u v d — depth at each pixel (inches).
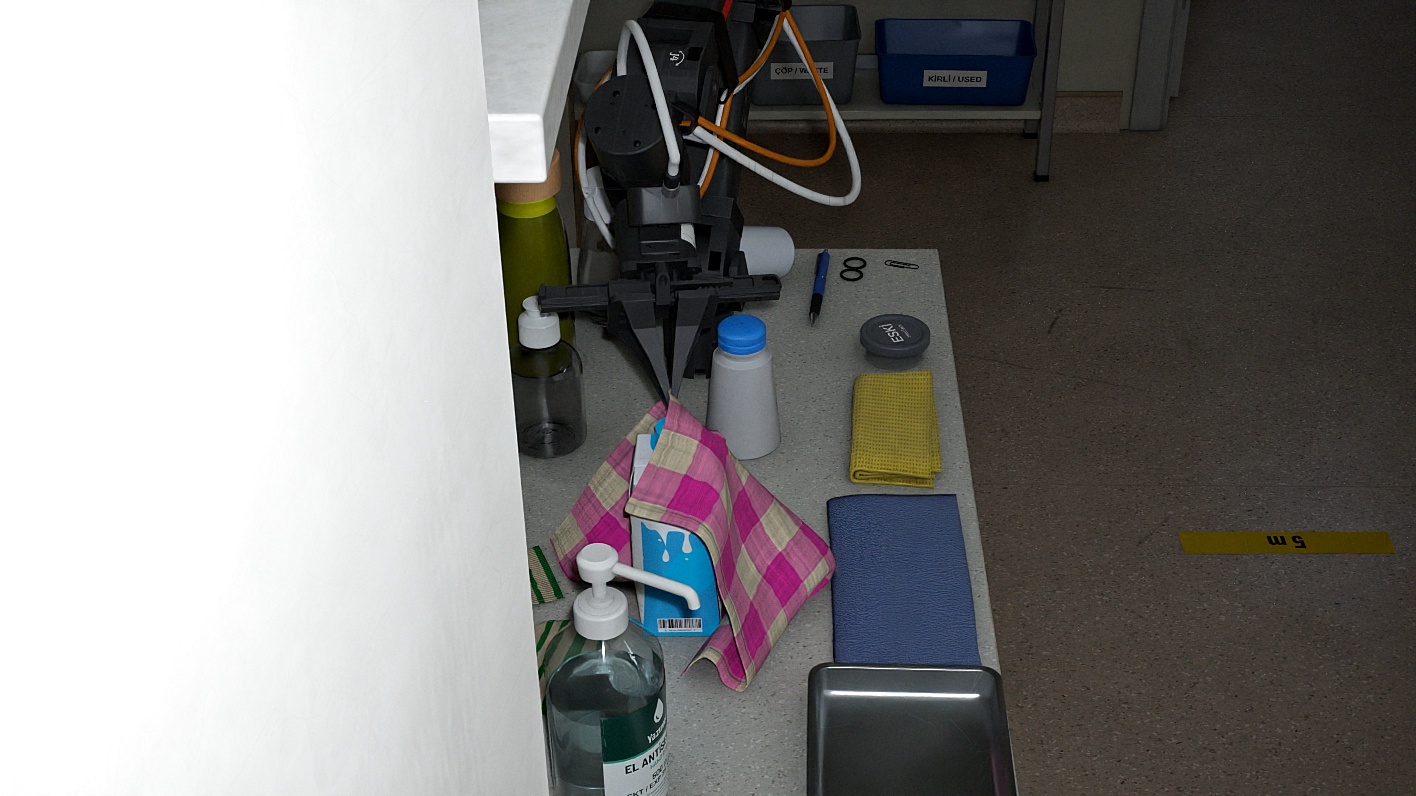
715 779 45.92
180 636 9.48
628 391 61.02
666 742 43.91
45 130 7.76
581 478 56.89
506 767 16.50
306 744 11.43
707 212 58.59
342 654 11.95
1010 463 109.98
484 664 15.46
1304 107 152.01
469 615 14.88
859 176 57.48
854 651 49.28
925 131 149.21
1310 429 112.44
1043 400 115.68
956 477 56.59
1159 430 112.64
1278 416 113.70
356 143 11.44
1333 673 93.90
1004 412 114.61
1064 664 94.83
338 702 11.95
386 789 13.10
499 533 15.60
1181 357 119.67
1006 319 124.11
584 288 50.83
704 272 58.41
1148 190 139.83
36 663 8.04
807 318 64.81
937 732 47.02
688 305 49.84
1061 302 125.89
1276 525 104.41
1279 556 102.03
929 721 47.36
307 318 10.87
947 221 136.16
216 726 10.03
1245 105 152.55
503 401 15.38
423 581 13.57
